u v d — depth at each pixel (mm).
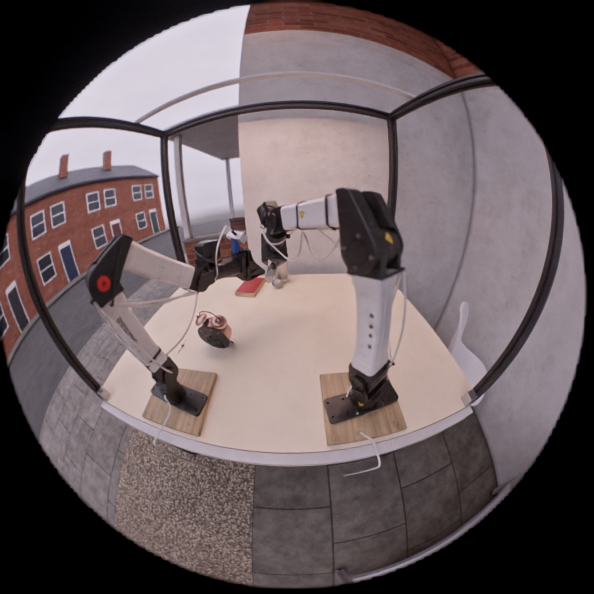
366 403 333
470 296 1023
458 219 920
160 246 6869
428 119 548
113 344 1549
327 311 760
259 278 1006
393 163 688
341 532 315
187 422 331
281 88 546
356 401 356
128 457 539
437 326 1474
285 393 444
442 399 345
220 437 324
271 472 725
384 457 729
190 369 502
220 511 434
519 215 389
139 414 324
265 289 946
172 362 352
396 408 351
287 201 940
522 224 384
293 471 732
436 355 489
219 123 1252
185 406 363
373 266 212
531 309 138
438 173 765
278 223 395
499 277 693
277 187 895
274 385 467
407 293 1274
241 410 396
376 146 738
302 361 540
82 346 1426
